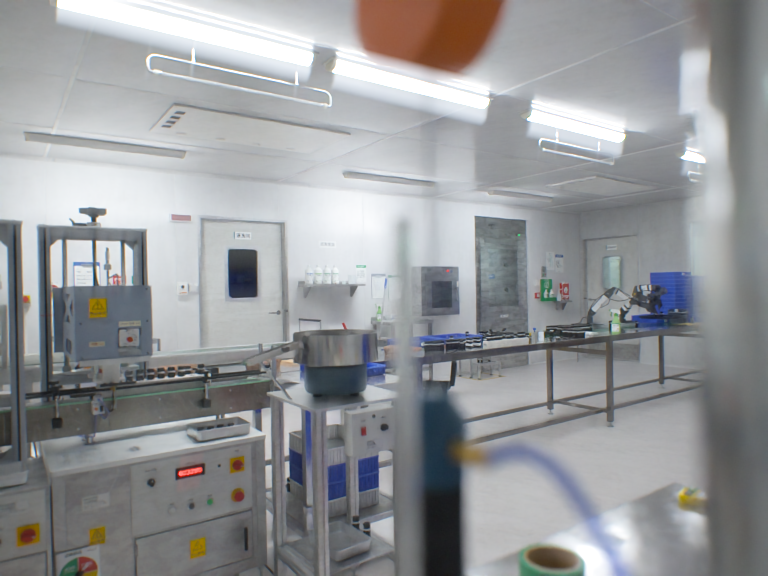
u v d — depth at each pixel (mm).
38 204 4932
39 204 4936
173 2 2336
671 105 3815
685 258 8083
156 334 5510
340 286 6733
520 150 5035
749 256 181
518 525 2887
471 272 8031
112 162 5199
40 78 3129
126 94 3417
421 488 318
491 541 2711
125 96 3452
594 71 3185
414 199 7429
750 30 180
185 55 2870
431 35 298
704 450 194
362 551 2057
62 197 5042
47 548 1665
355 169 5721
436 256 7647
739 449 183
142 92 3390
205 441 2131
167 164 5332
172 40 2694
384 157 5217
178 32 2497
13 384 1802
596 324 5607
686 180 6635
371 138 4548
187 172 5681
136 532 1942
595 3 2407
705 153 191
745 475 182
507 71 3166
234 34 2613
